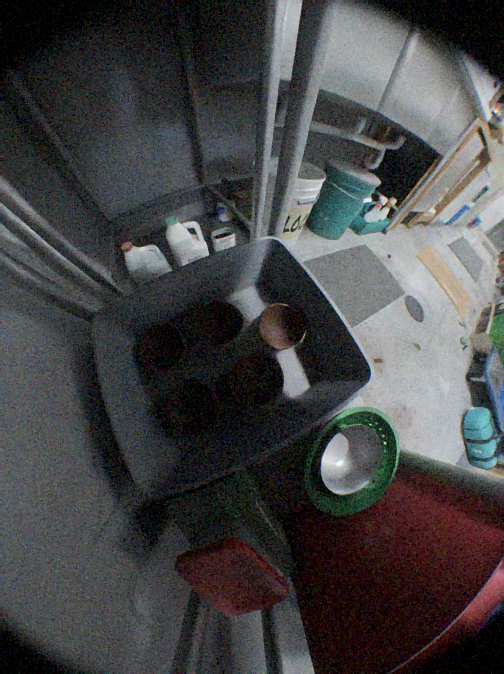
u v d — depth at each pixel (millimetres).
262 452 182
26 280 124
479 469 363
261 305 388
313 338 325
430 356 578
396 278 704
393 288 675
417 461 174
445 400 512
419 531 93
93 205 464
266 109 143
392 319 629
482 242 1210
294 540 202
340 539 161
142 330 346
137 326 325
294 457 298
